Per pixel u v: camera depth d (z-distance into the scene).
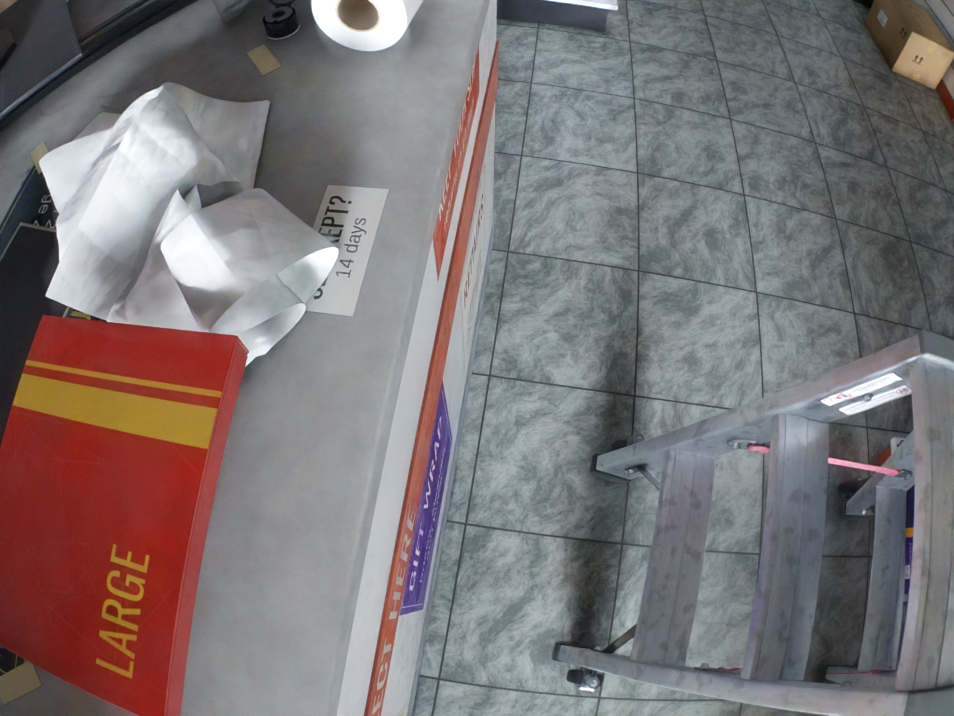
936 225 1.483
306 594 0.291
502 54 1.781
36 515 0.245
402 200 0.390
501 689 1.055
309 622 0.285
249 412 0.333
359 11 0.447
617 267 1.429
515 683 1.059
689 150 1.589
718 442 0.873
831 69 1.798
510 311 1.390
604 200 1.515
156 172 0.358
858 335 1.331
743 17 1.916
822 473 0.679
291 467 0.319
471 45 0.460
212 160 0.379
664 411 1.277
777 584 0.626
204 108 0.417
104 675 0.213
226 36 0.491
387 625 0.539
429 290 0.555
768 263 1.425
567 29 1.840
